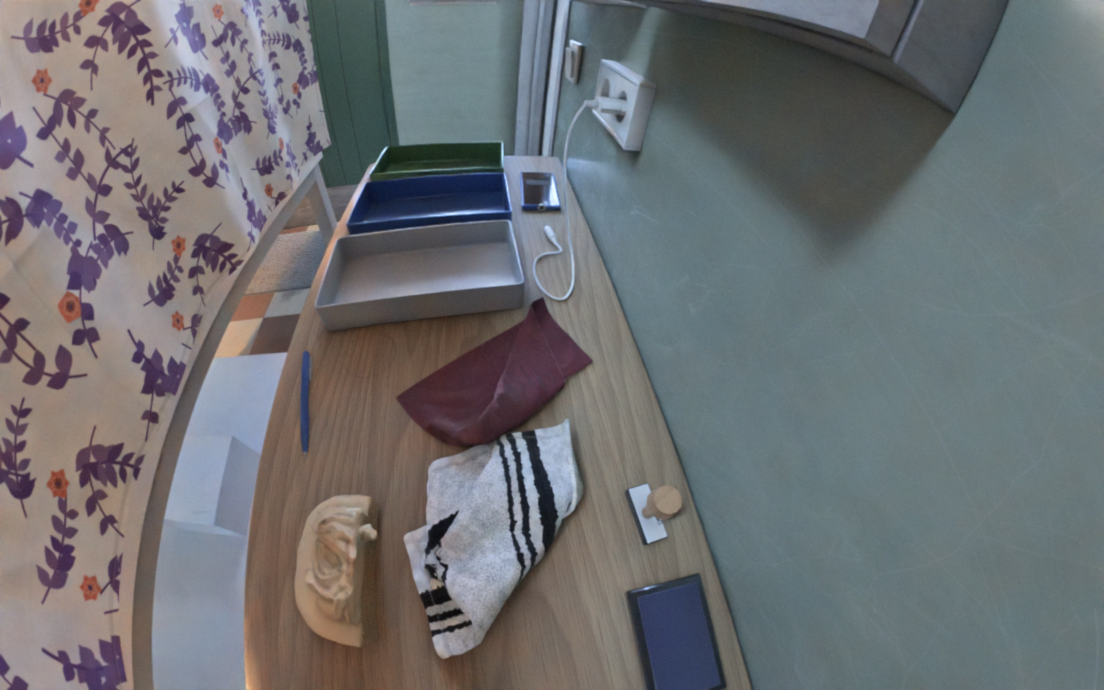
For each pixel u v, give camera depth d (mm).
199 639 430
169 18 129
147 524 174
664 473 338
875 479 142
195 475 589
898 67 69
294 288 1491
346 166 1622
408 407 342
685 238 315
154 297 209
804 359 193
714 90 236
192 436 645
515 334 422
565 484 304
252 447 799
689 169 291
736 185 235
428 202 583
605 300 483
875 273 140
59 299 97
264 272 1531
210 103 242
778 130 185
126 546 136
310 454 291
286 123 434
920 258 115
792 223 190
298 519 251
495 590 224
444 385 366
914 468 120
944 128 89
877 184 130
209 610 490
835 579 158
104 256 142
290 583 214
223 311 345
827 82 140
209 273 301
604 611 250
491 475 284
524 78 1462
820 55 138
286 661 171
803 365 194
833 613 154
